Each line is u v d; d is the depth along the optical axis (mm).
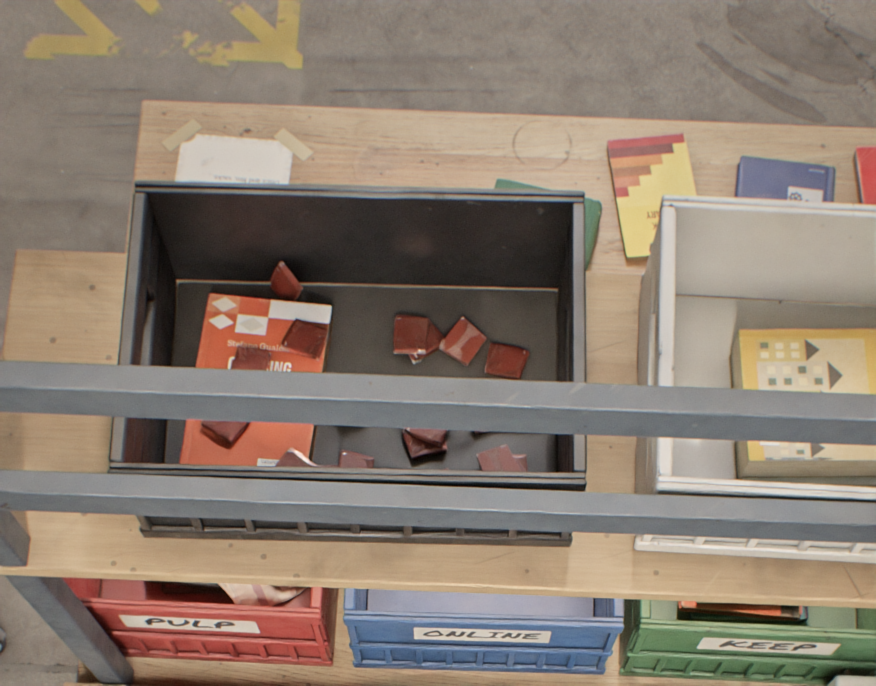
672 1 2959
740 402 912
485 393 912
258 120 1872
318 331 1253
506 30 2936
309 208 1185
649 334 1207
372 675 1670
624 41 2931
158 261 1216
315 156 1858
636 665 1639
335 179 1849
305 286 1299
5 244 2790
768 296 1296
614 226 1834
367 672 1671
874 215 1169
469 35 2931
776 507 1086
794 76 2913
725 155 1865
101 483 1086
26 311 1303
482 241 1228
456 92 2894
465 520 1104
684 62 2919
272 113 1875
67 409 938
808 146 1870
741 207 1169
